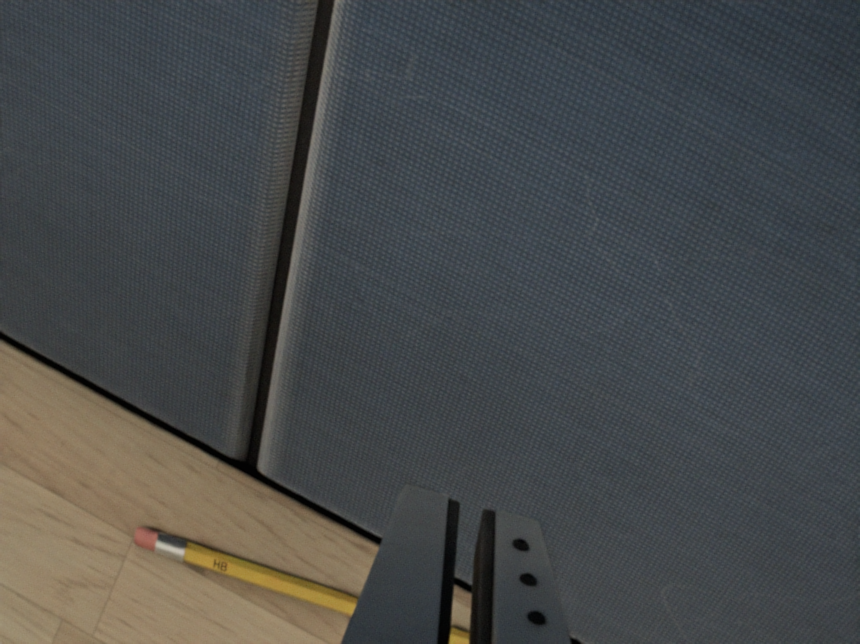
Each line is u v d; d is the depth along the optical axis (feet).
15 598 1.783
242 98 1.480
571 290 1.490
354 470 1.871
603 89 1.296
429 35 1.330
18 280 1.870
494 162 1.408
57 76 1.564
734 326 1.436
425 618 0.534
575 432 1.646
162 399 1.932
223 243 1.654
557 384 1.601
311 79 1.458
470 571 1.933
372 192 1.502
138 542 1.847
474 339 1.602
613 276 1.453
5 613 1.770
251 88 1.465
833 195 1.276
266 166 1.538
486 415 1.687
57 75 1.563
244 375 1.825
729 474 1.595
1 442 1.889
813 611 1.710
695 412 1.546
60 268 1.814
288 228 1.629
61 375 1.965
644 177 1.348
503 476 1.757
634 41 1.247
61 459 1.899
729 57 1.219
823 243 1.318
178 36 1.453
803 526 1.608
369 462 1.845
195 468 1.943
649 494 1.673
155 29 1.458
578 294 1.490
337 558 1.926
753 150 1.277
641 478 1.659
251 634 1.840
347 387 1.753
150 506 1.897
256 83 1.458
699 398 1.528
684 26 1.216
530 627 0.548
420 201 1.485
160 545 1.847
